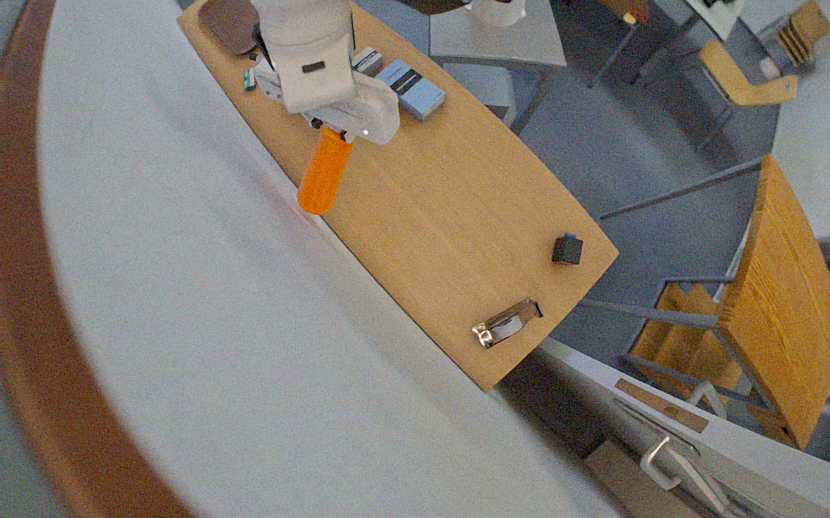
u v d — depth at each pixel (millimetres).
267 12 188
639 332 1349
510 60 749
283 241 297
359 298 396
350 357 220
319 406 135
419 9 220
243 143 468
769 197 422
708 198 1441
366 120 323
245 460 71
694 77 1552
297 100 236
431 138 672
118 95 138
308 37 218
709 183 683
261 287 182
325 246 465
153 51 278
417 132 673
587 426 1290
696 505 520
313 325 209
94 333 52
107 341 56
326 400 144
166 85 259
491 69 1155
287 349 153
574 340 1345
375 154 666
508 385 1320
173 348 81
